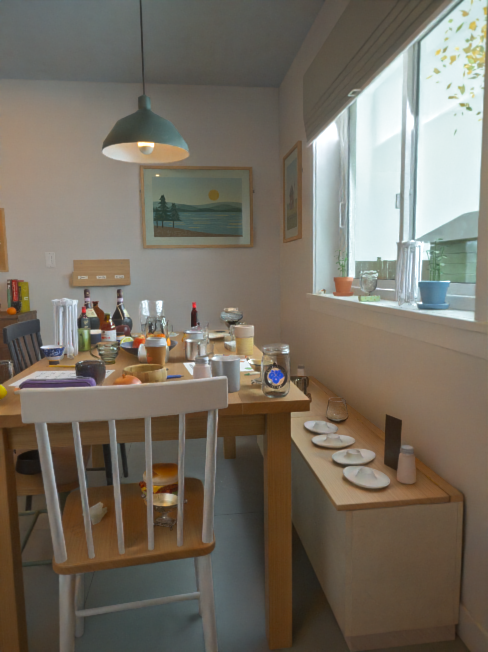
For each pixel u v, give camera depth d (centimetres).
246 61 326.5
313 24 277.0
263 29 283.7
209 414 105.2
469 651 138.2
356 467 153.9
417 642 141.1
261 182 380.9
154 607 158.5
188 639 144.4
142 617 154.0
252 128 375.2
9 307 338.2
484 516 131.5
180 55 315.9
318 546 162.6
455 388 143.6
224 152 374.6
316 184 281.7
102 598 163.3
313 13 266.9
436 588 139.8
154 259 377.1
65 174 361.6
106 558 108.5
